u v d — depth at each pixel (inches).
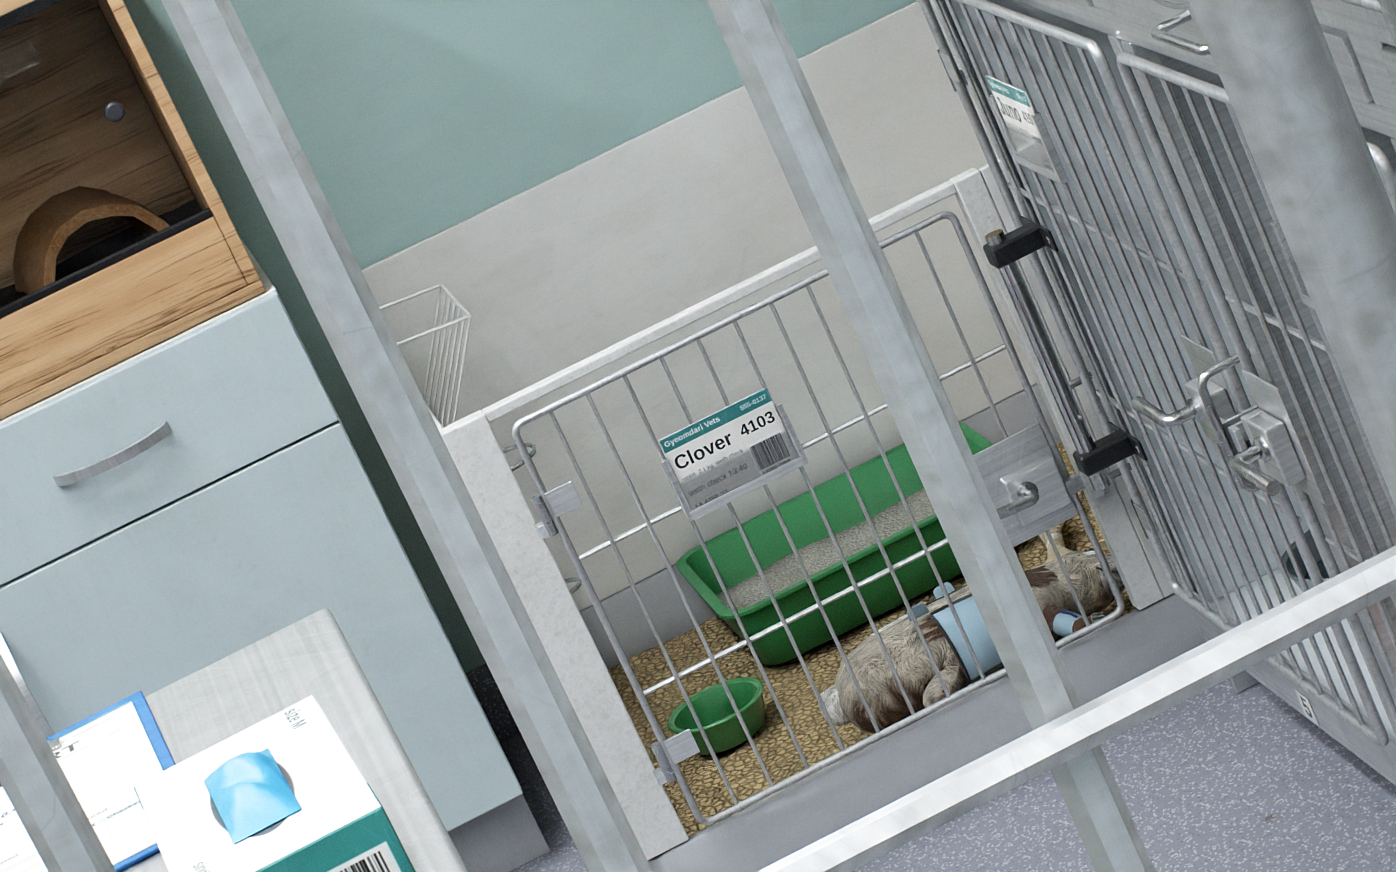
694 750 159.37
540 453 190.09
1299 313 121.14
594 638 192.52
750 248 190.31
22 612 167.35
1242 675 162.32
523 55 186.37
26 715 20.67
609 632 157.59
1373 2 100.03
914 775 162.55
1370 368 21.79
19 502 166.33
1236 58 21.28
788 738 175.28
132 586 168.19
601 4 186.70
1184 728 161.64
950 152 191.58
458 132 186.44
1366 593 21.89
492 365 188.63
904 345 21.24
